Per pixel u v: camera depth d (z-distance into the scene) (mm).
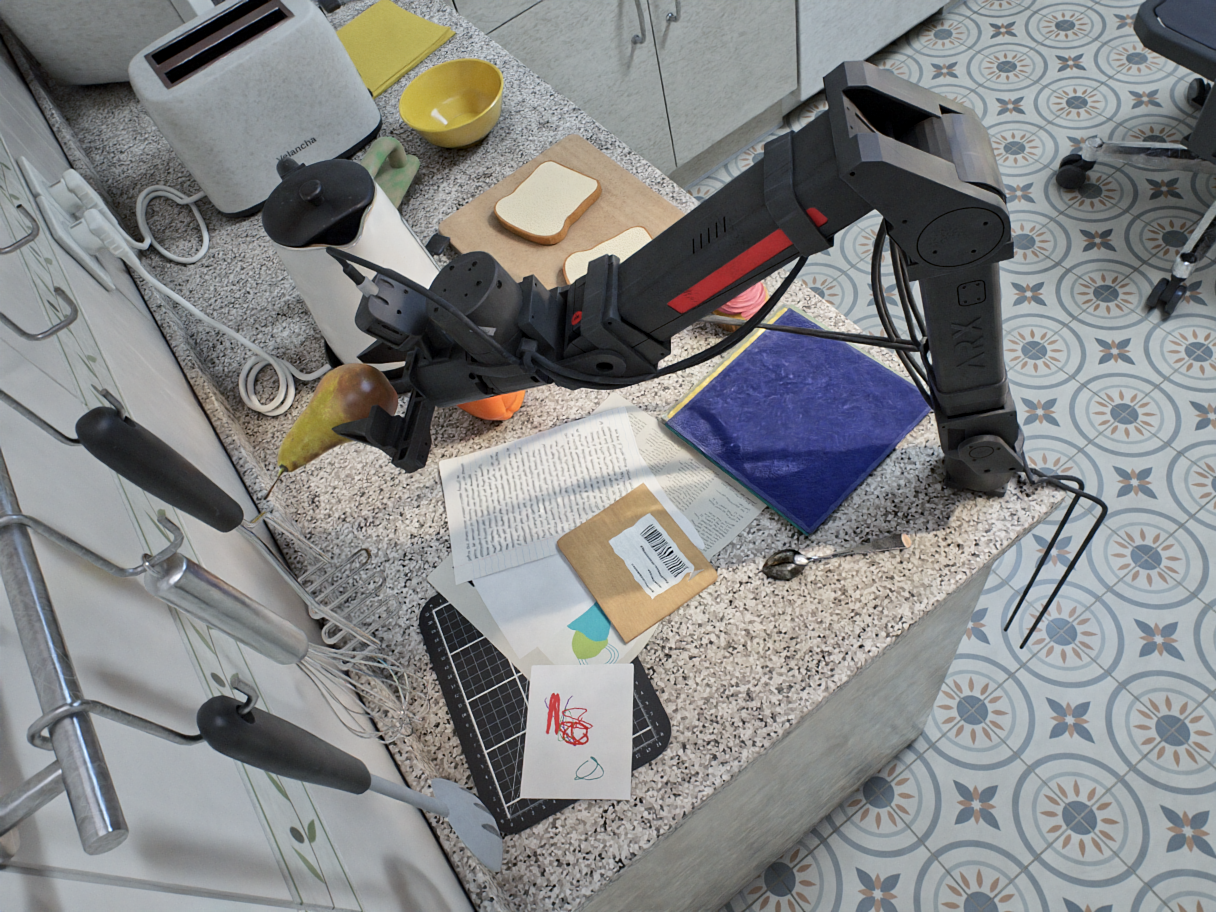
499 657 816
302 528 936
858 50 2302
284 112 1149
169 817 371
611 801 734
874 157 465
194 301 1156
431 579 873
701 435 889
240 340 1048
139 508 589
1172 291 1861
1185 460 1719
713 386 917
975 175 495
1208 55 1611
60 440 411
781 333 936
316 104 1167
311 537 928
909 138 529
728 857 1146
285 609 750
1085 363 1869
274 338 1092
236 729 325
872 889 1446
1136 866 1393
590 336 611
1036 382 1868
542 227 1061
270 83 1116
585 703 775
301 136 1183
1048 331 1927
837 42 2233
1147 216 2034
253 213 1227
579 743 760
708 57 2017
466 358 674
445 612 850
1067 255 2021
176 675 469
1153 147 1964
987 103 2319
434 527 905
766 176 522
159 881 335
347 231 994
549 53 1759
